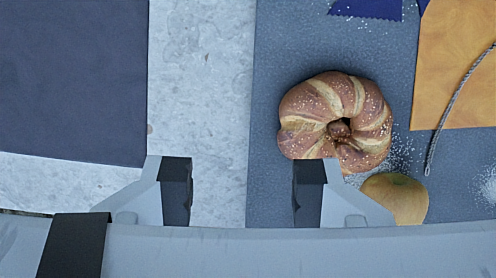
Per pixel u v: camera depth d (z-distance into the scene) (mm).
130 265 117
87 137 560
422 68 518
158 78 543
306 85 501
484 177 560
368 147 512
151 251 122
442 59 516
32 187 580
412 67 519
